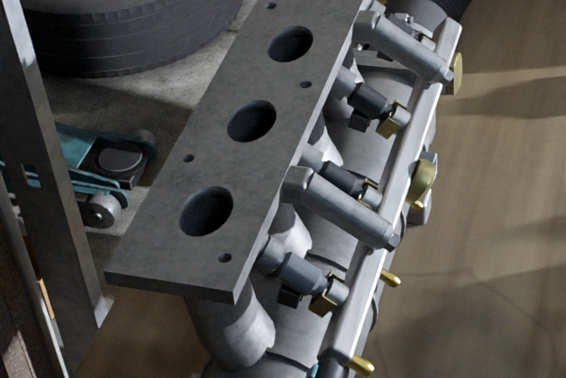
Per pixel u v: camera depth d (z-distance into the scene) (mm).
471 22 1302
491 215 1072
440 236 1057
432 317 986
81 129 2457
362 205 794
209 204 791
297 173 786
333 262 896
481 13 1313
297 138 811
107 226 2363
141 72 2751
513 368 940
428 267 1029
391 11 1167
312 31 906
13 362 1406
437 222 1071
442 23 1004
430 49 974
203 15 2739
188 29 2726
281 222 872
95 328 1414
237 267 722
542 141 1143
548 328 968
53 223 1304
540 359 945
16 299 1393
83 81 2757
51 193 1271
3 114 1210
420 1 1172
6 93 1188
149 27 2672
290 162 792
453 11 1194
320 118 940
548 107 1181
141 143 2455
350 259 908
